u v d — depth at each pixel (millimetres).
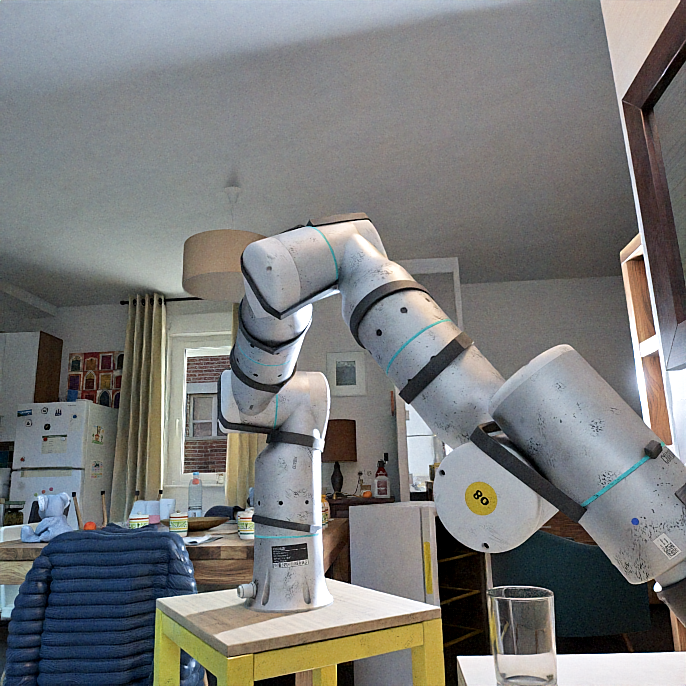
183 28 2030
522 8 1982
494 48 2171
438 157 2917
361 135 2711
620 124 2668
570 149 2870
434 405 645
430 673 923
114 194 3189
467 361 647
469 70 2288
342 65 2243
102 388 4922
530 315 4747
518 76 2329
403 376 670
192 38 2079
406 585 2400
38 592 1831
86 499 4217
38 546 2123
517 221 3682
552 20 2038
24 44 2072
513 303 4783
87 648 1792
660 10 1260
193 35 2065
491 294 4817
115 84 2306
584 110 2559
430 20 2028
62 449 4212
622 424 465
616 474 450
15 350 4717
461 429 640
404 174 3073
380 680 2416
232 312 4719
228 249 2795
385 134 2708
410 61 2231
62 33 2029
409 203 3402
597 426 464
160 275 4455
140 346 4803
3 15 1937
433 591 2308
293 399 1055
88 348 5037
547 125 2666
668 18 1228
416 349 659
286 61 2212
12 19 1956
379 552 2520
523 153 2898
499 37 2115
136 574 1828
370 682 2449
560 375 485
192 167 2942
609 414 468
